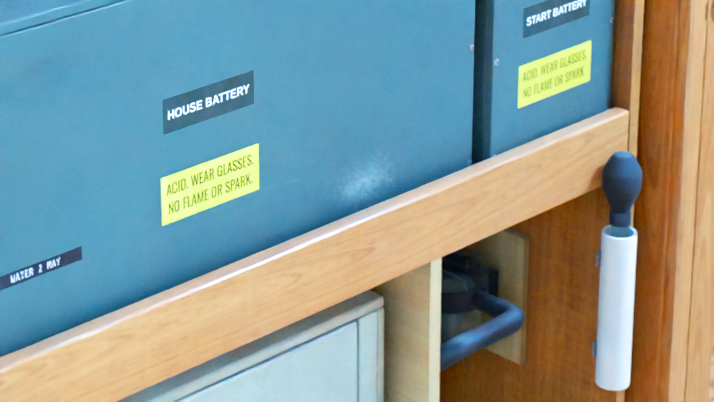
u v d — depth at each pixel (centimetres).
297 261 203.6
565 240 249.7
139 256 193.4
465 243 221.5
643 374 251.4
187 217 196.6
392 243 213.1
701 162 249.8
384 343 227.9
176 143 193.3
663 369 249.5
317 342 216.1
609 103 237.9
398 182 216.8
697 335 258.3
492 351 262.9
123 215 190.8
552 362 256.2
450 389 272.6
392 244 213.1
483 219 222.7
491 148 224.7
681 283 247.3
